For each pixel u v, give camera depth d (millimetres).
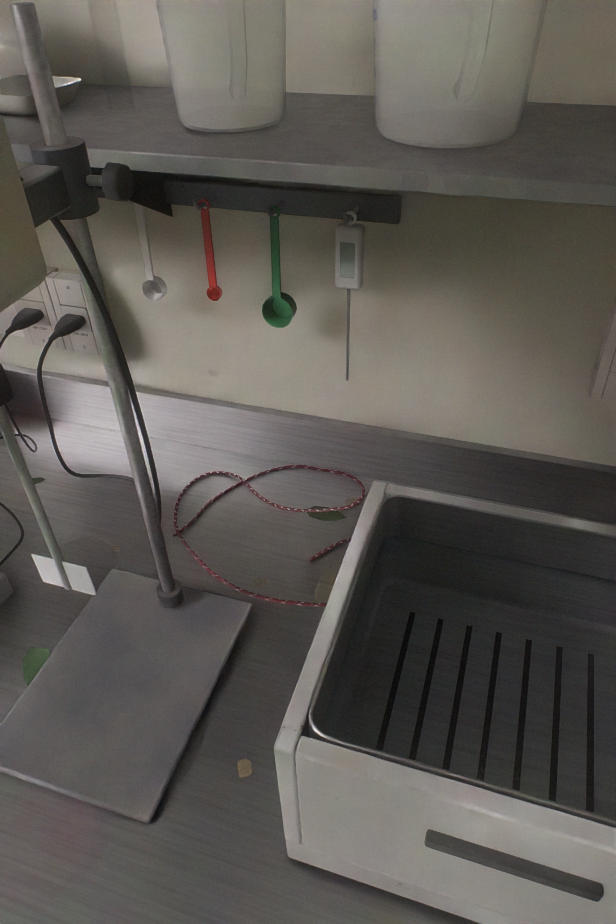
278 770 493
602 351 764
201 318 956
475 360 864
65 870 610
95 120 645
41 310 983
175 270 919
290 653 782
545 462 901
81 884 601
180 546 918
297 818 540
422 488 997
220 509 973
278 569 882
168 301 956
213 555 904
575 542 635
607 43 619
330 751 470
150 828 636
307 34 690
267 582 864
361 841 528
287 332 926
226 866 609
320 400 982
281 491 1000
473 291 807
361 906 582
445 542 688
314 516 954
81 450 1088
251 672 764
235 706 732
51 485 1023
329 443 998
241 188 796
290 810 533
